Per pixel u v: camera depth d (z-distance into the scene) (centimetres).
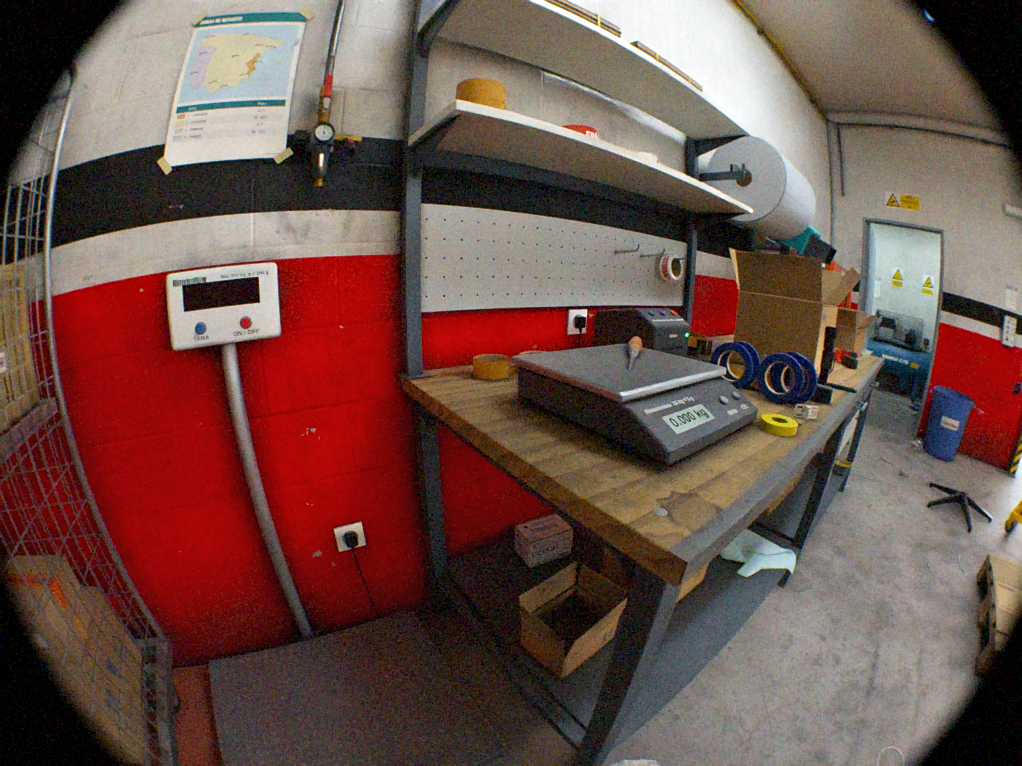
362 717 72.5
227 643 84.7
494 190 103.2
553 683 79.5
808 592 119.7
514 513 138.7
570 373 66.1
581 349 87.2
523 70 96.4
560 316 128.2
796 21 151.0
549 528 126.4
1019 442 143.5
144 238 56.5
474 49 86.3
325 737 64.0
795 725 66.6
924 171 200.4
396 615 109.5
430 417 101.3
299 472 91.4
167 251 60.9
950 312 214.7
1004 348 162.1
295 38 60.1
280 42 58.5
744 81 166.5
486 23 70.4
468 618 102.4
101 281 51.9
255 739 56.4
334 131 68.2
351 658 90.6
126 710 35.2
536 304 118.7
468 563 123.5
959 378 213.6
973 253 177.6
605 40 75.9
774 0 138.1
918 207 219.9
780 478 49.4
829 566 131.3
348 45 68.4
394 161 85.6
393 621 106.9
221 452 78.3
